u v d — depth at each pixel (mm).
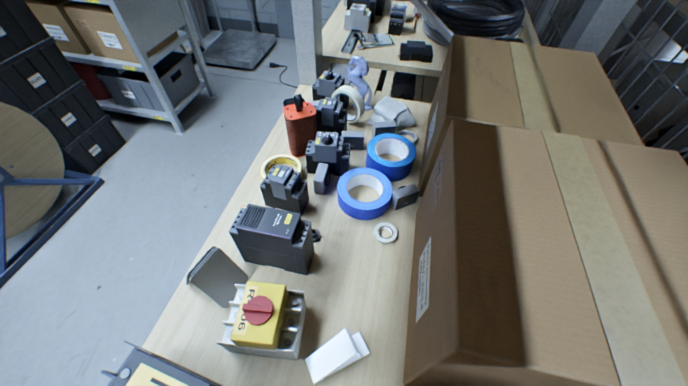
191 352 466
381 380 445
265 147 763
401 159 739
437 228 401
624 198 348
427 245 445
